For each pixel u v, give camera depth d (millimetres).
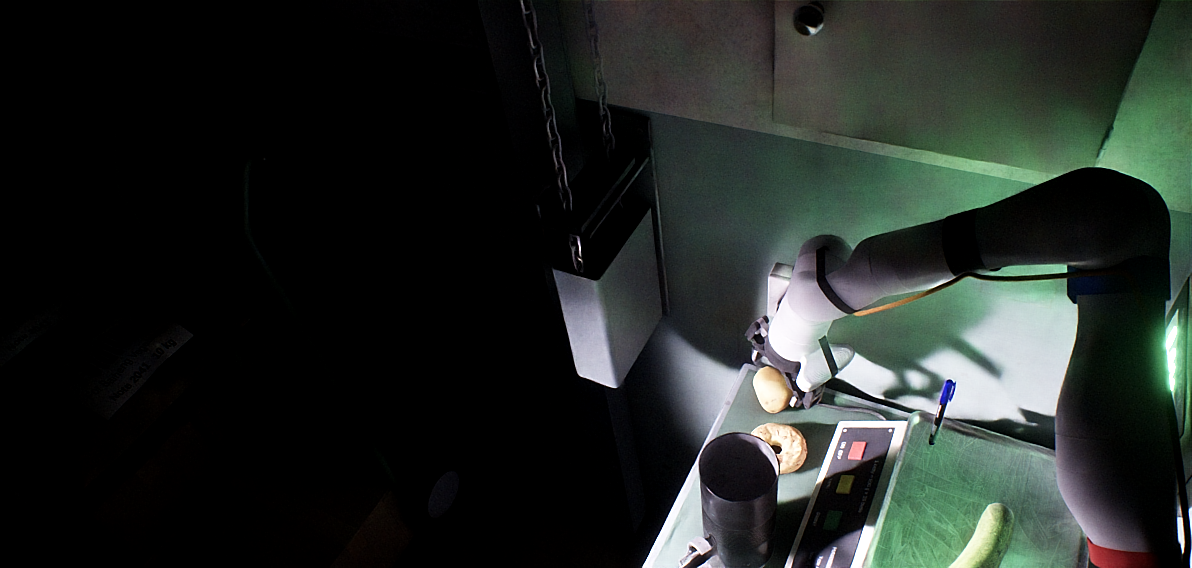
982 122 816
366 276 1769
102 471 1772
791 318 1020
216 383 1989
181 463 1930
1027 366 1105
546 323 1532
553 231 1190
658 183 1204
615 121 1149
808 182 1070
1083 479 689
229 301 2259
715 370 1459
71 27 1638
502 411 1921
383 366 2073
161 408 1881
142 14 1473
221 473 2048
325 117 1419
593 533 1974
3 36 1819
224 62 1454
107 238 2317
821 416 1268
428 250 1571
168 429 1901
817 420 1264
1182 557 663
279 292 1431
